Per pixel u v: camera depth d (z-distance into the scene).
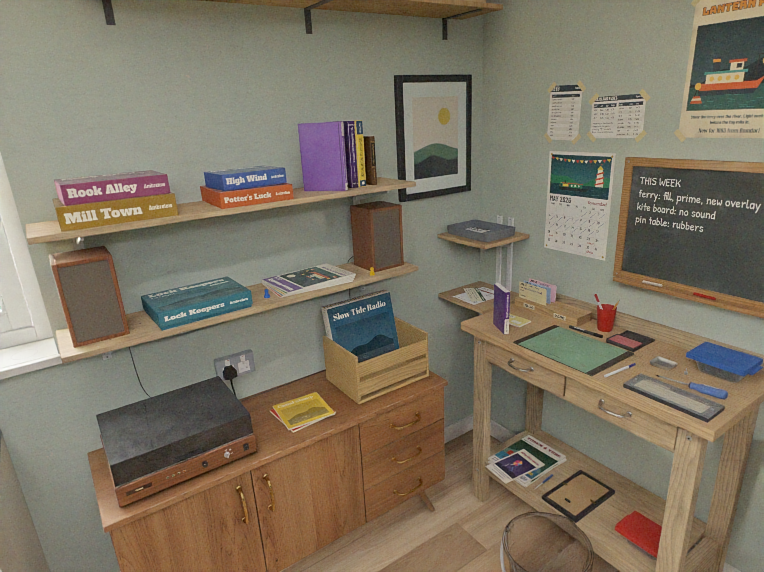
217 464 1.611
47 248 1.538
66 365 1.646
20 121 1.428
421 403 2.048
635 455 2.128
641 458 2.107
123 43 1.522
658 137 1.762
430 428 2.116
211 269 1.841
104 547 1.866
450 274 2.539
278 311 2.038
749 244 1.598
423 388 2.038
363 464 1.946
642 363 1.739
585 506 2.006
